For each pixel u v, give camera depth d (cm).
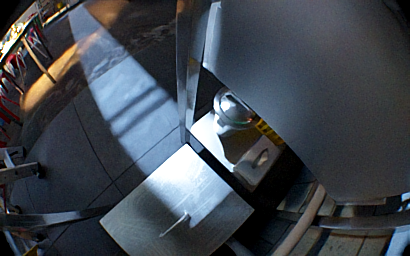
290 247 24.4
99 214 44.5
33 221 9.5
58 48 95.7
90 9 138.6
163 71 96.9
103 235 52.5
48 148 60.9
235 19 14.8
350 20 5.2
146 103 85.9
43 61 85.6
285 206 67.9
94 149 69.9
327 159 18.1
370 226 10.0
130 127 78.8
